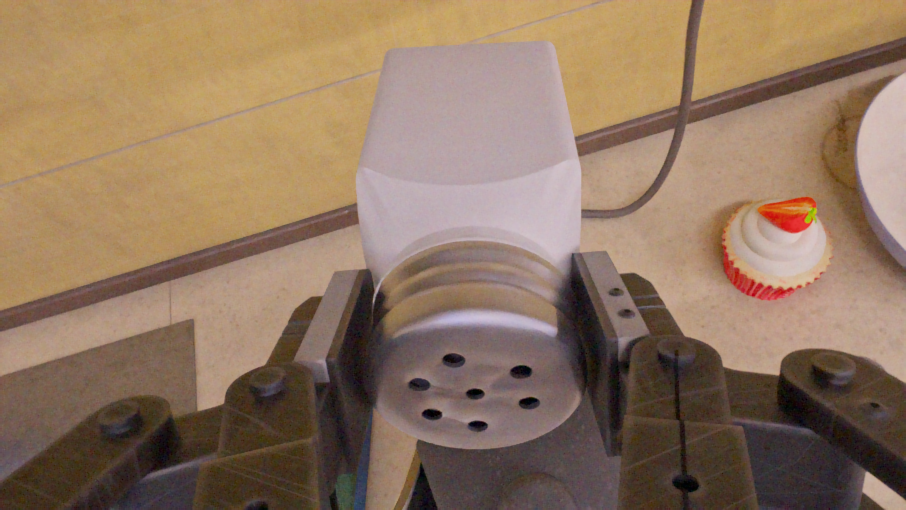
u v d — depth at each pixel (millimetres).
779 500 85
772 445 82
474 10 385
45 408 498
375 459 443
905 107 456
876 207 435
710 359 87
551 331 103
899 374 415
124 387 496
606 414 102
